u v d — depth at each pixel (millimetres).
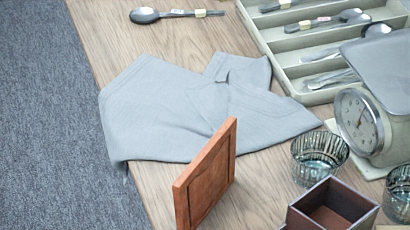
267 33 1448
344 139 1236
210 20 1479
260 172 1237
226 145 1086
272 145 1273
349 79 1354
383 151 1164
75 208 2049
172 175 1235
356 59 1117
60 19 2547
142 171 1241
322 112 1319
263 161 1251
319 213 1179
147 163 1252
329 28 1421
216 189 1157
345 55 1123
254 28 1399
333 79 1347
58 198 2071
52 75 2377
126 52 1424
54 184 2102
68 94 2323
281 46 1396
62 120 2255
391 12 1479
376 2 1476
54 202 2063
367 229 1126
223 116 1308
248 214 1184
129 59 1412
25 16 2559
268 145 1262
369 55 1122
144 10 1483
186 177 996
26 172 2131
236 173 1236
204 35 1451
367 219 1076
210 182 1108
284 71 1340
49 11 2574
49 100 2308
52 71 2389
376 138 1133
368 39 1137
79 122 2249
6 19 2550
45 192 2085
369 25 1404
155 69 1390
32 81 2361
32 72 2387
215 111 1308
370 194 1205
